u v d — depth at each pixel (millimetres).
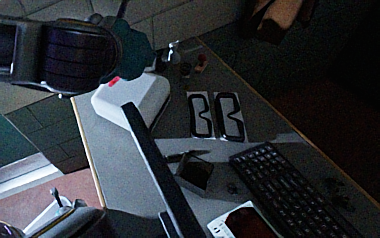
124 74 404
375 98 1367
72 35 233
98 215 175
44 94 1103
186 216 323
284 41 1252
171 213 334
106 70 319
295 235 538
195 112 823
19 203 1725
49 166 1837
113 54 333
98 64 253
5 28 251
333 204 565
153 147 399
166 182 359
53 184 1738
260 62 1335
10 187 1829
